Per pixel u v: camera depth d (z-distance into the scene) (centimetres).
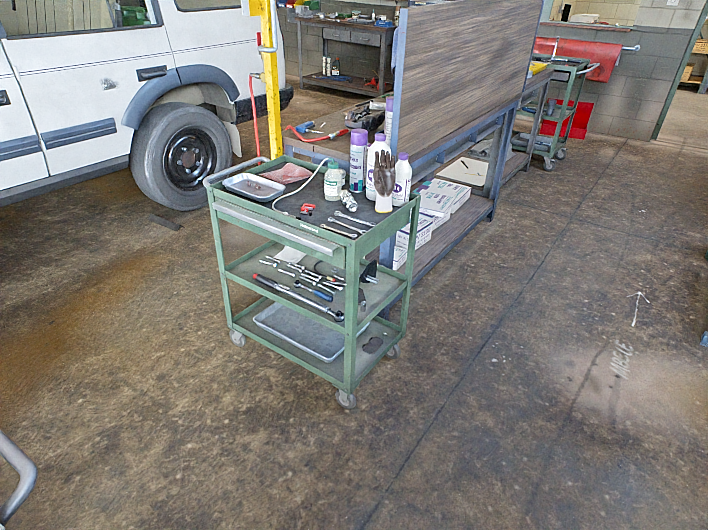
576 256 313.0
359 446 188.2
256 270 211.4
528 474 180.7
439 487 175.0
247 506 167.3
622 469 184.1
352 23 583.9
